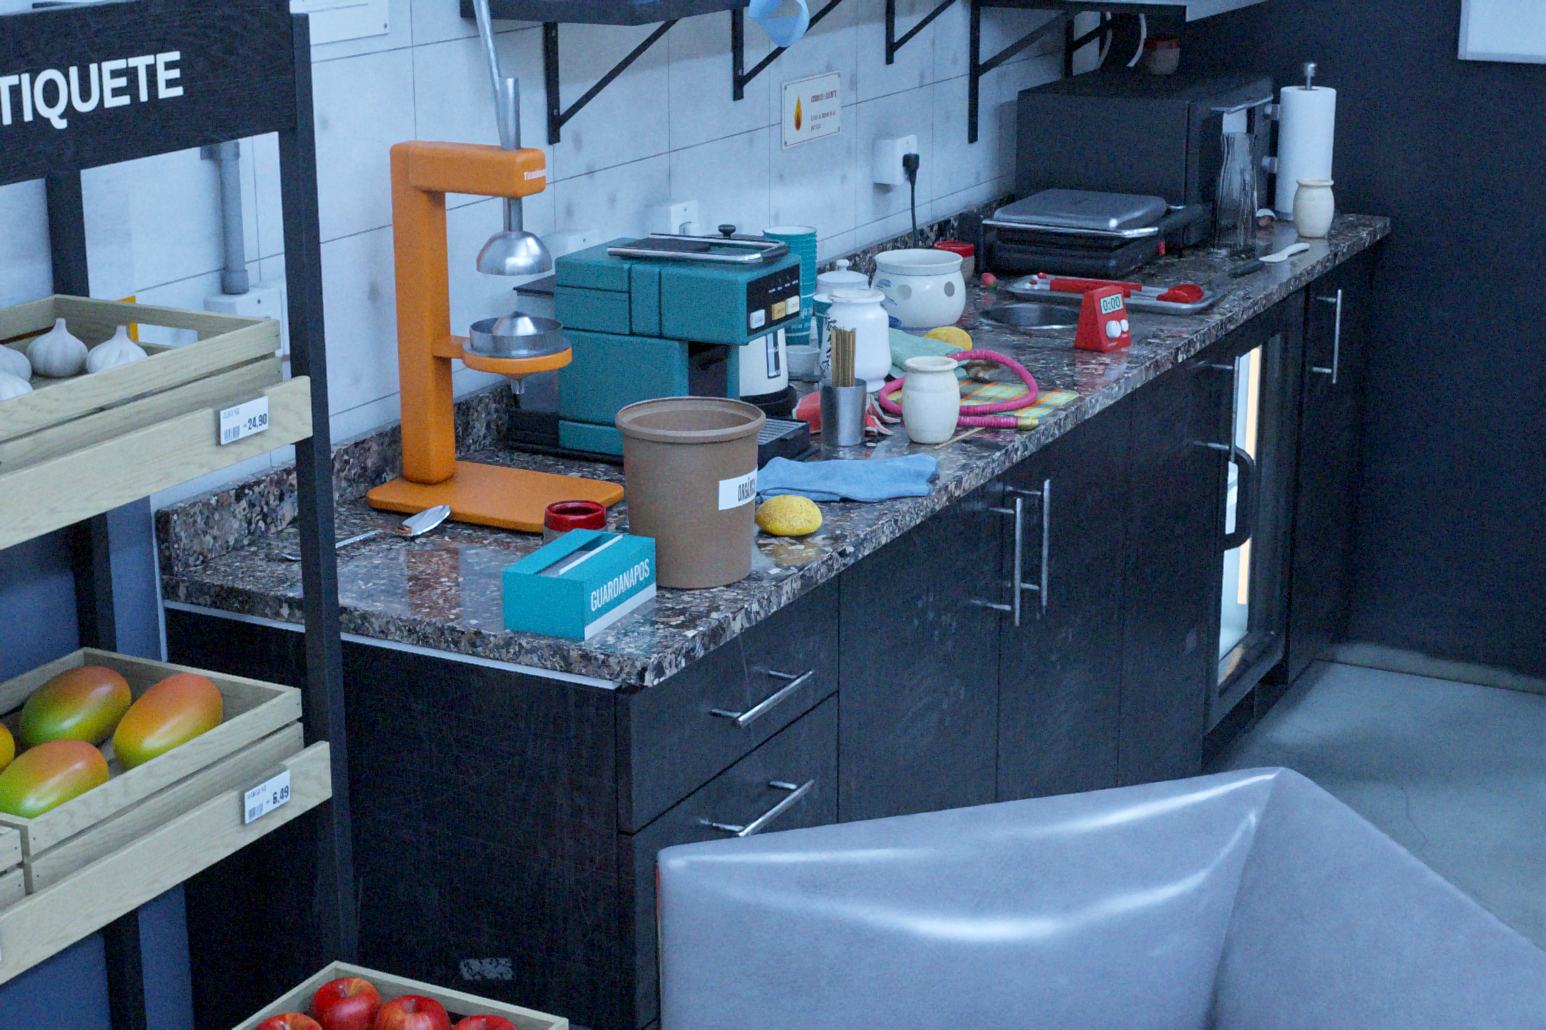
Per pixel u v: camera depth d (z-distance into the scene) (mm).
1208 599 4123
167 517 2649
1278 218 4748
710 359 3072
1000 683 3325
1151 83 4544
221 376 2276
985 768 3316
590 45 3306
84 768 2246
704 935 2413
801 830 2464
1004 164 4621
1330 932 2349
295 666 2624
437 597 2594
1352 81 4768
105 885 2183
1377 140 4774
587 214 3353
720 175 3666
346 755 2477
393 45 2925
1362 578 5002
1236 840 2535
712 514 2594
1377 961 2279
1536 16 4572
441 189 2806
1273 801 2570
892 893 2429
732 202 3709
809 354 3492
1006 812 2512
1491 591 4889
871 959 2414
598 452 3081
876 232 4166
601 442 3074
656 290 2987
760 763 2714
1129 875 2479
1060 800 2537
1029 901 2446
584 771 2486
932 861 2452
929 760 3140
